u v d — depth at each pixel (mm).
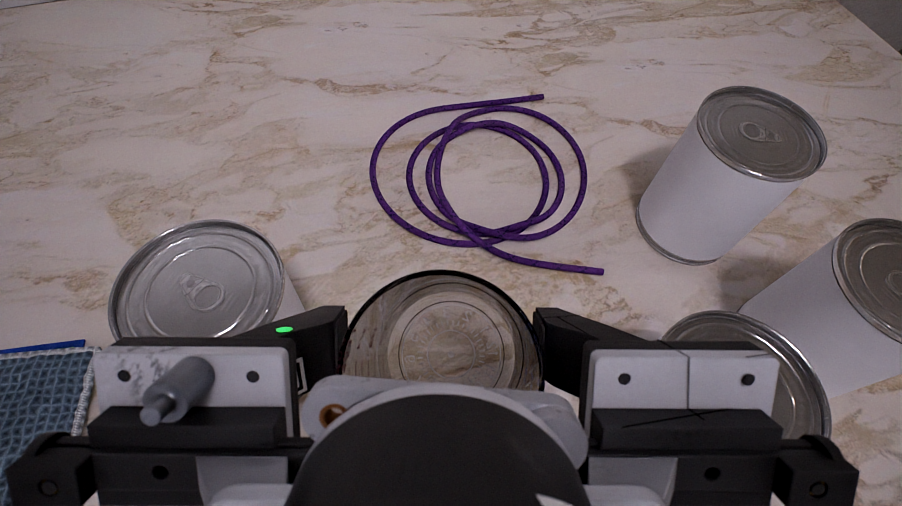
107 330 340
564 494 71
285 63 485
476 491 62
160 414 95
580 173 435
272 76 475
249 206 398
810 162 310
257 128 440
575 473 85
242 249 256
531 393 100
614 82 498
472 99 474
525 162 438
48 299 349
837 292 267
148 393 100
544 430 87
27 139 420
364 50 501
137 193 398
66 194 394
